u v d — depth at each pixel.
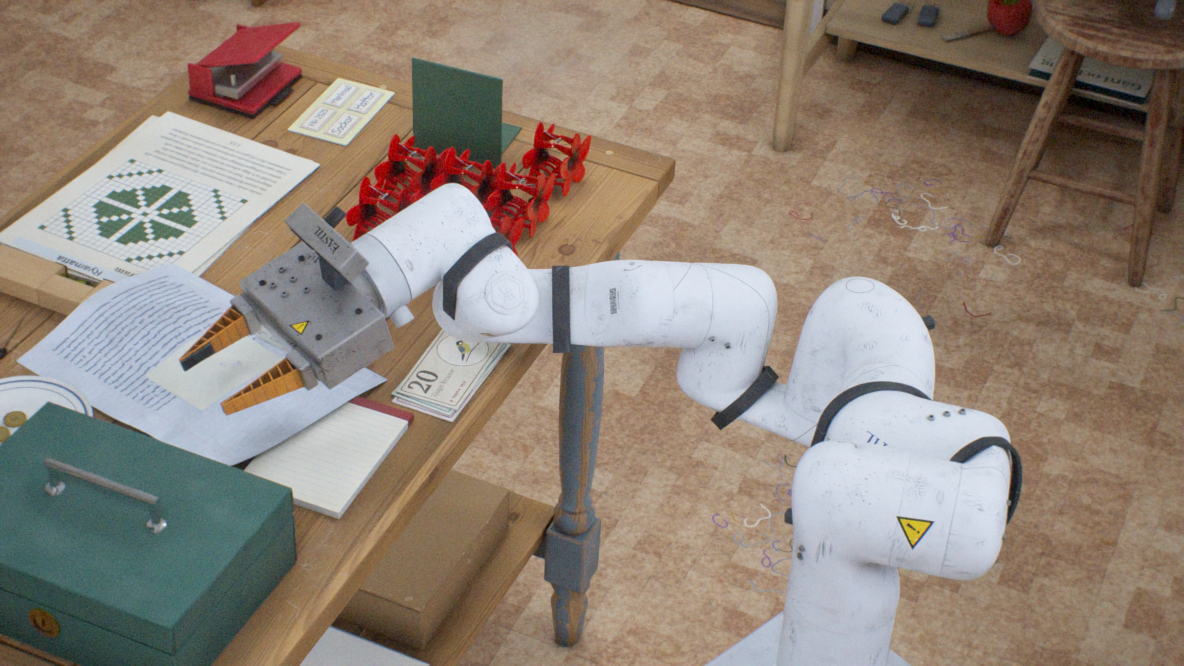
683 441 3.023
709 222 3.494
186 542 1.595
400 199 2.039
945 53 3.614
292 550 1.688
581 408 2.393
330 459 1.798
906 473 1.570
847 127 3.763
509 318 1.772
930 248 3.456
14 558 1.575
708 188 3.580
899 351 1.786
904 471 1.572
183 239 2.067
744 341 1.887
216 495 1.639
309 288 1.751
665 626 2.717
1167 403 3.144
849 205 3.553
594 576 2.787
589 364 2.353
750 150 3.686
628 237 2.153
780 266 3.397
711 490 2.938
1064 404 3.131
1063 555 2.861
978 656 2.699
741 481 2.957
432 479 1.811
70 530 1.602
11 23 3.940
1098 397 3.149
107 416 1.847
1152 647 2.728
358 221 2.063
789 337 3.240
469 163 2.107
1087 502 2.953
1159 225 3.538
